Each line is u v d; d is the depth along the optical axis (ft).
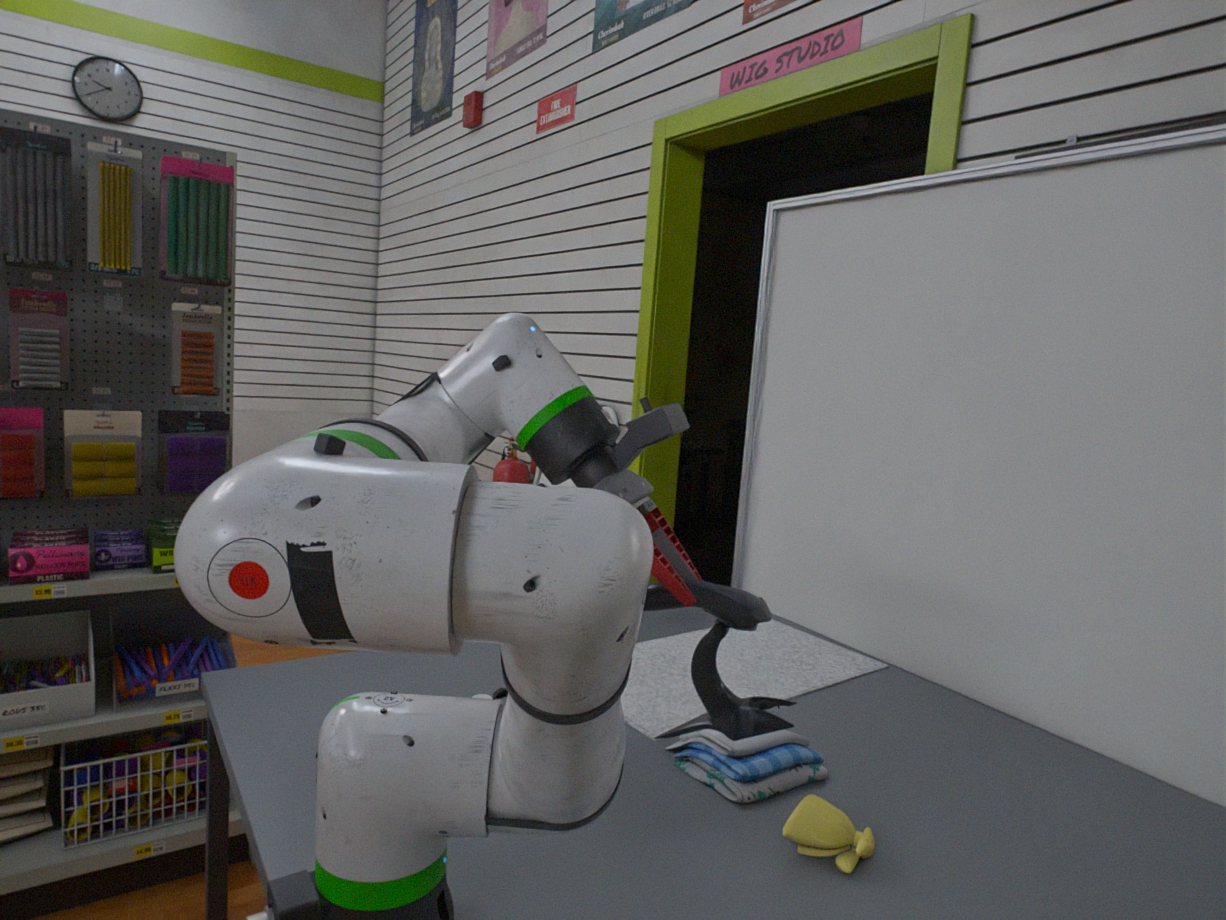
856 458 5.969
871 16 6.013
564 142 9.803
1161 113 4.412
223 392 7.305
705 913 2.970
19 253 5.968
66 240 6.147
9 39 12.291
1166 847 3.642
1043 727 4.811
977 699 5.167
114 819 6.149
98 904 6.134
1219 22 4.187
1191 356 4.156
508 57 11.042
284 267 14.959
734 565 7.006
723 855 3.332
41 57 12.537
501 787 2.533
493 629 1.584
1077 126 4.782
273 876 2.994
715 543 20.267
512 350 2.861
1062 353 4.705
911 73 5.790
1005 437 5.000
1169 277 4.238
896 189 5.588
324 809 2.588
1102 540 4.525
